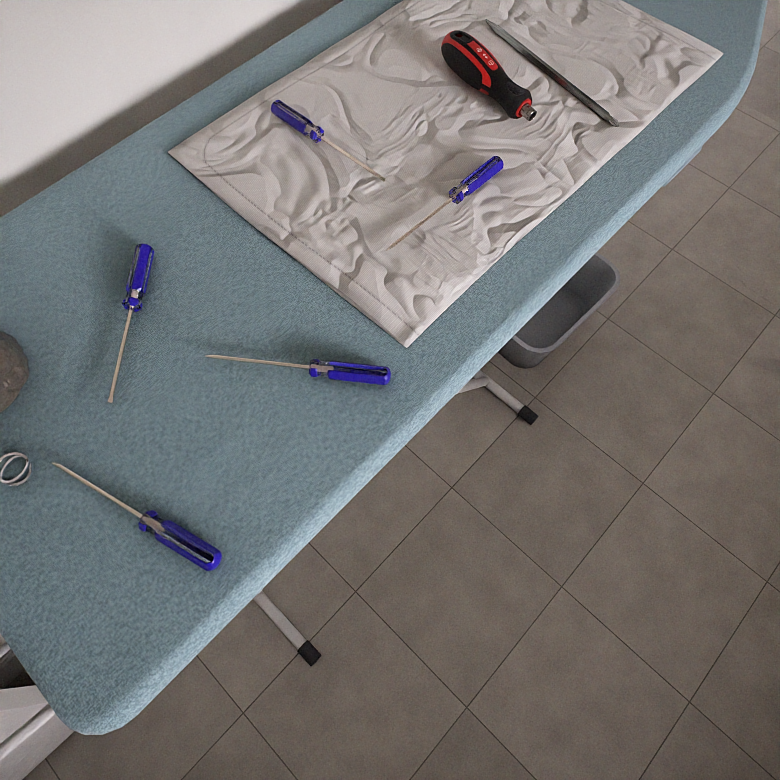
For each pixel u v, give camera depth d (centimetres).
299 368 40.2
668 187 162.0
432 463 128.1
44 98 47.8
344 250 44.0
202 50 55.7
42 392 39.5
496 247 44.4
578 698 108.5
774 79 180.6
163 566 34.5
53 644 32.8
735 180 162.9
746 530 121.5
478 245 44.4
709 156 166.9
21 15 42.9
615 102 51.0
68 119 50.4
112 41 48.9
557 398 134.7
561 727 106.5
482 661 111.2
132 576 34.3
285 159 48.2
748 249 152.7
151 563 34.6
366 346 40.9
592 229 45.2
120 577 34.3
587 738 105.7
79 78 48.9
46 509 36.0
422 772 103.6
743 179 163.1
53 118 49.4
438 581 117.5
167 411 38.8
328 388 39.5
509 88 48.6
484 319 41.8
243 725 106.9
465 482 126.2
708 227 155.9
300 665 111.1
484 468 127.6
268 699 108.7
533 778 103.1
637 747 105.1
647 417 132.5
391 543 120.8
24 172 50.6
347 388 39.5
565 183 47.1
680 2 57.3
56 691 31.8
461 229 45.0
